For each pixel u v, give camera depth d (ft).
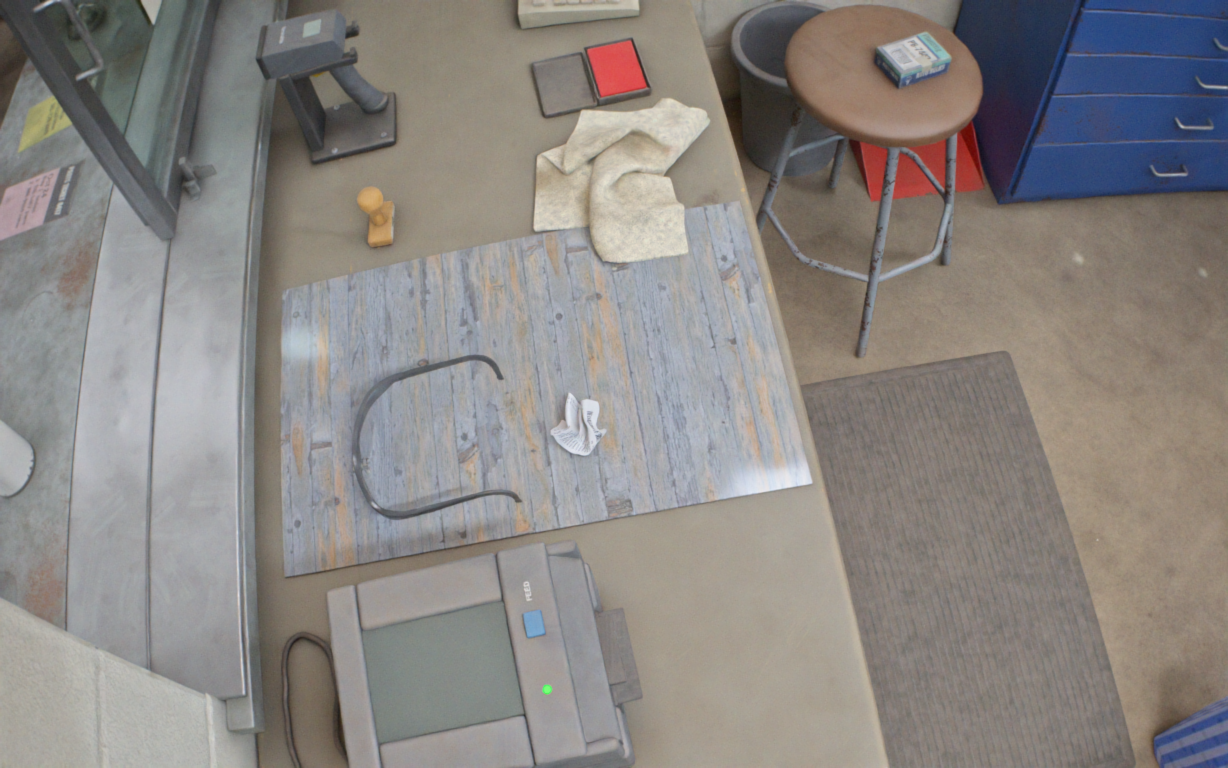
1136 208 7.366
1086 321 7.005
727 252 3.739
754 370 3.561
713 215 3.802
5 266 3.695
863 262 7.229
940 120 5.030
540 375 3.589
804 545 3.341
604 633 2.896
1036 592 6.309
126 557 3.173
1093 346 6.931
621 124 3.969
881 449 6.690
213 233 3.636
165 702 2.618
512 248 3.788
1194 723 5.274
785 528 3.364
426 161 3.981
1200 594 6.259
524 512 3.411
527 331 3.655
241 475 3.299
